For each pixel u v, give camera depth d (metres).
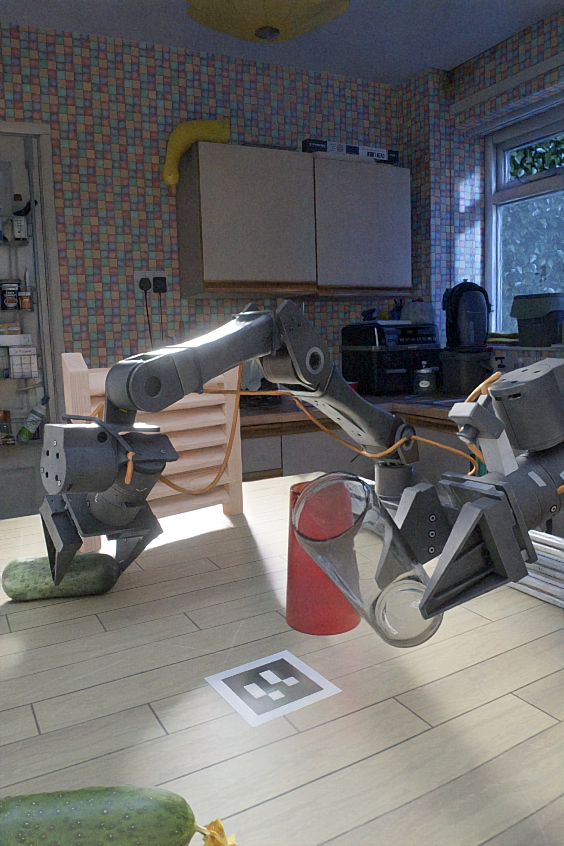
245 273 2.495
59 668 0.605
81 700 0.549
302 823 0.400
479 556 0.502
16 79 2.327
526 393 0.528
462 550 0.498
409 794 0.422
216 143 2.381
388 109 3.063
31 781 0.444
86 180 2.486
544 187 2.734
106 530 0.711
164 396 0.693
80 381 0.911
